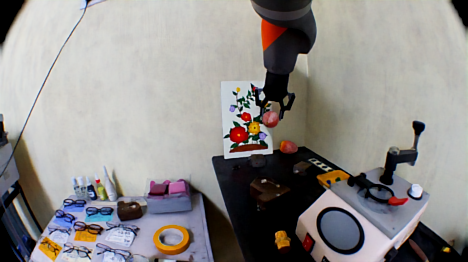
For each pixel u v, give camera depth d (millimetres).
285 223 361
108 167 648
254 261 266
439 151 211
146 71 597
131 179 688
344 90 546
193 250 446
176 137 692
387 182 254
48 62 428
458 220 103
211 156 747
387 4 264
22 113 415
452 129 169
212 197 800
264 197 397
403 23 242
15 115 387
